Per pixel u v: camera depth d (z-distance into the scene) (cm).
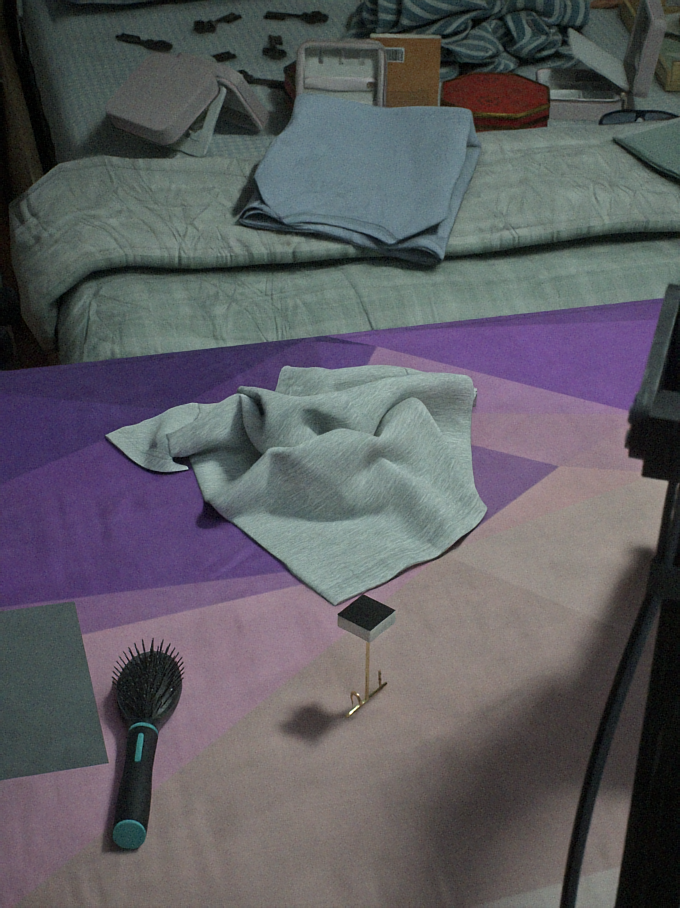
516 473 177.4
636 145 285.1
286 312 254.8
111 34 362.2
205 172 276.6
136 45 356.8
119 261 261.0
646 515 171.8
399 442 169.3
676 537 85.3
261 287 260.6
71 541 166.8
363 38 359.7
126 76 344.0
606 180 276.8
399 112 281.3
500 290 260.5
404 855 134.8
